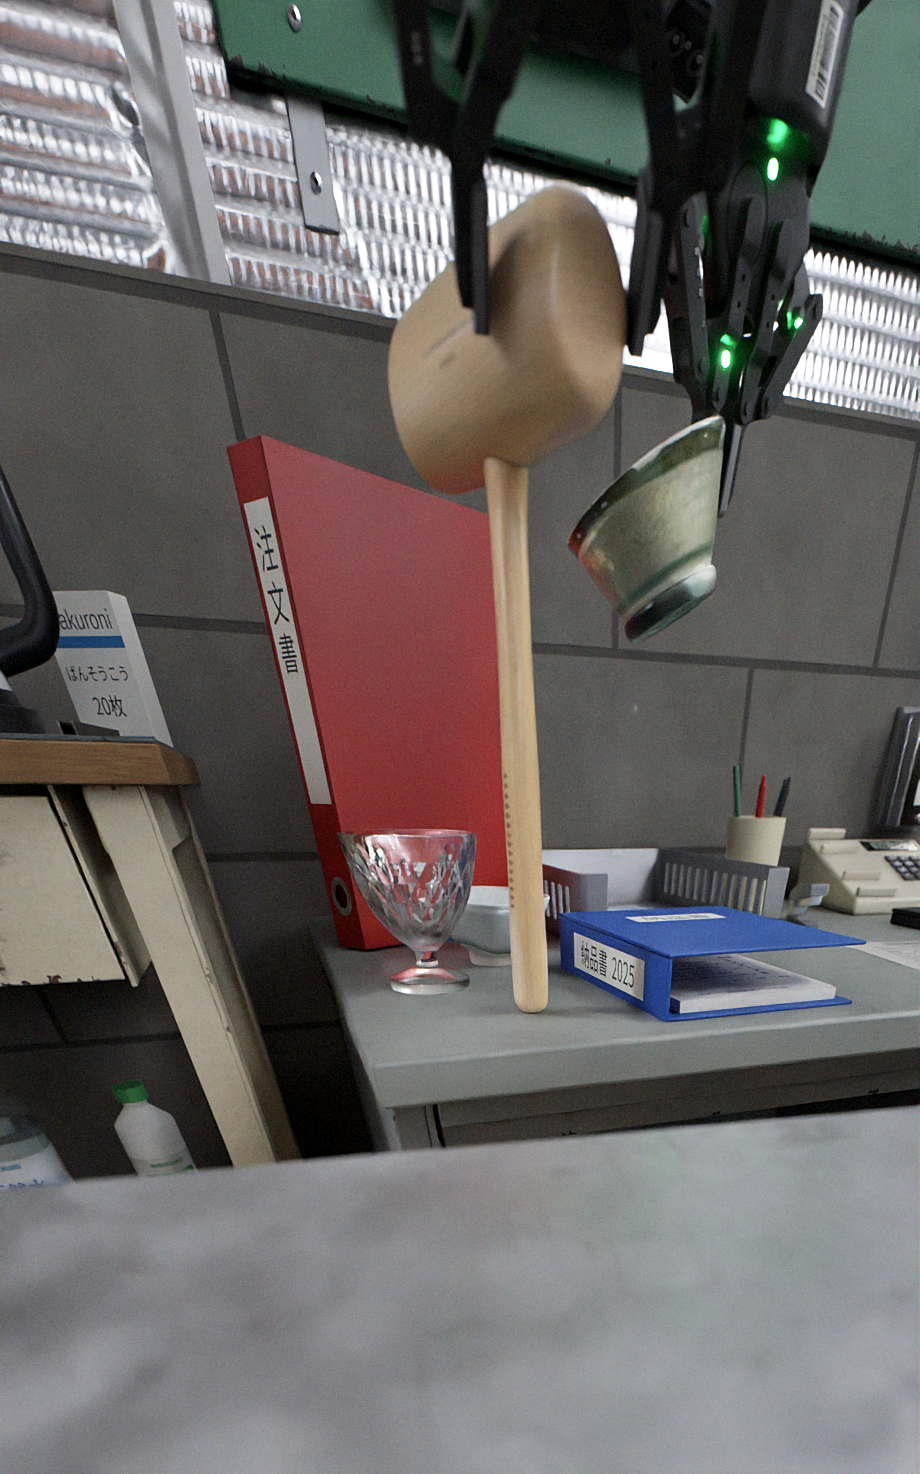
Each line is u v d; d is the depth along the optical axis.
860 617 0.923
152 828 0.510
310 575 0.548
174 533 0.687
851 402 0.791
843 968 0.680
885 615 0.931
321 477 0.528
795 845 1.082
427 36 0.232
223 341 0.628
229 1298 0.168
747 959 0.648
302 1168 0.226
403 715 0.647
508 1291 0.172
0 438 0.621
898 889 0.979
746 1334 0.159
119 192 0.568
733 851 0.961
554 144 0.613
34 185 0.554
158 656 0.735
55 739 0.455
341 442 0.687
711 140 0.259
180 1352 0.152
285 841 0.867
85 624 0.622
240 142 0.572
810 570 0.874
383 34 0.555
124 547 0.682
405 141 0.597
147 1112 0.838
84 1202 0.206
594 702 0.884
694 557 0.463
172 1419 0.136
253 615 0.739
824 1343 0.157
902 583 0.915
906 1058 0.630
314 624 0.563
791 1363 0.151
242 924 0.906
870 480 0.839
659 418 0.749
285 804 0.845
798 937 0.544
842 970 0.672
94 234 0.576
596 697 0.882
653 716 0.915
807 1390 0.145
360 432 0.687
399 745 0.656
